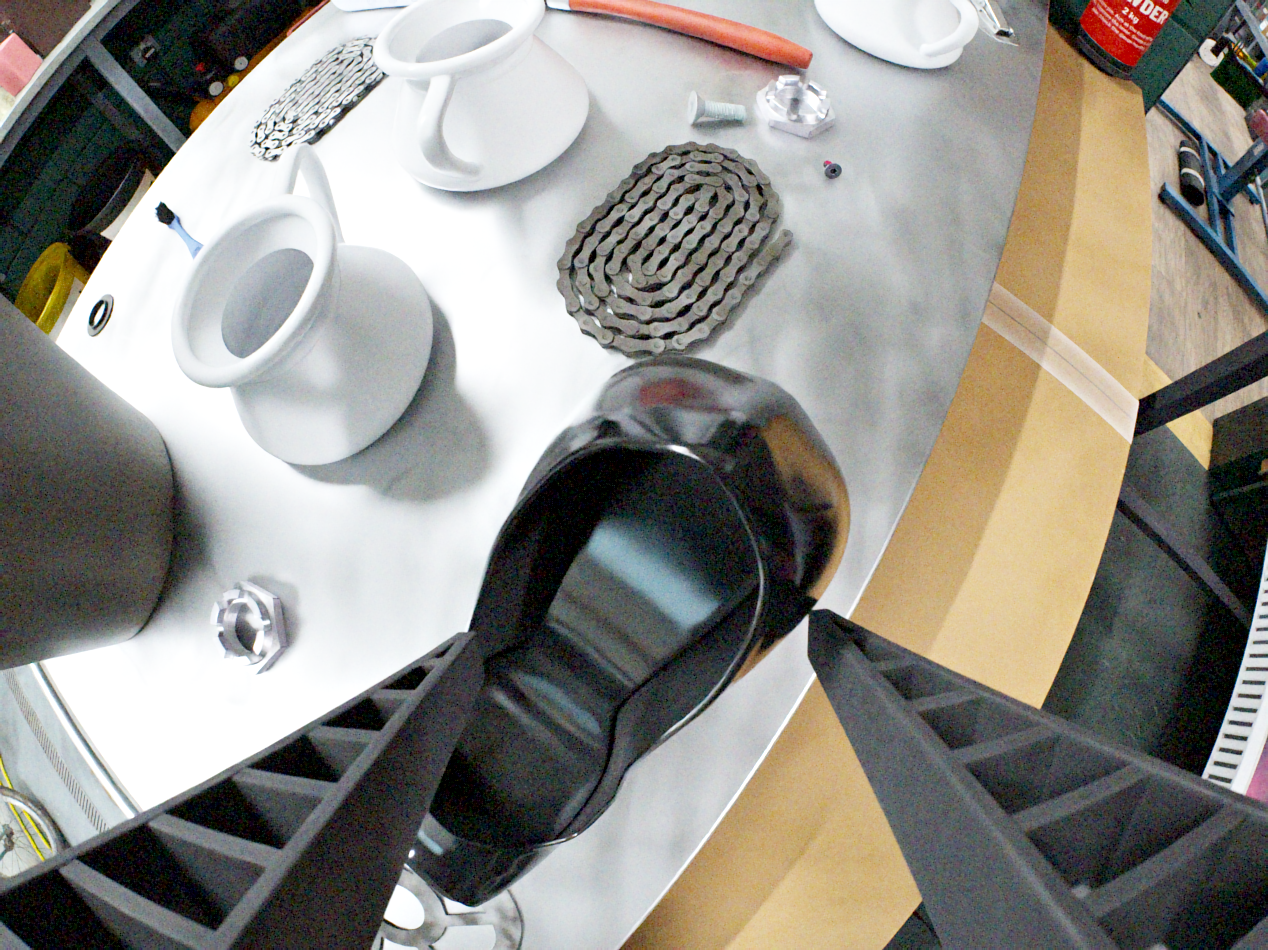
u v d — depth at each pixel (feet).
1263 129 2.361
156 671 0.926
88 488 0.706
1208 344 3.714
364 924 0.167
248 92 1.214
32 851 3.386
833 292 0.975
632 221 0.994
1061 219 1.408
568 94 0.950
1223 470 3.316
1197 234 3.944
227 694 0.911
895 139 1.035
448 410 0.976
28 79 1.535
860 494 0.912
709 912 1.148
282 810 0.187
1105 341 1.329
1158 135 4.231
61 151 2.988
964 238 0.984
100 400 0.781
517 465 0.952
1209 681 3.166
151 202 1.166
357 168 1.096
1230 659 3.165
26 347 0.556
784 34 1.110
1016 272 1.380
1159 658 3.289
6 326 0.502
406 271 0.929
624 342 0.953
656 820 0.841
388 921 0.821
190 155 1.185
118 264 1.134
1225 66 2.692
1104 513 1.246
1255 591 3.237
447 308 1.011
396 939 0.806
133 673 0.928
